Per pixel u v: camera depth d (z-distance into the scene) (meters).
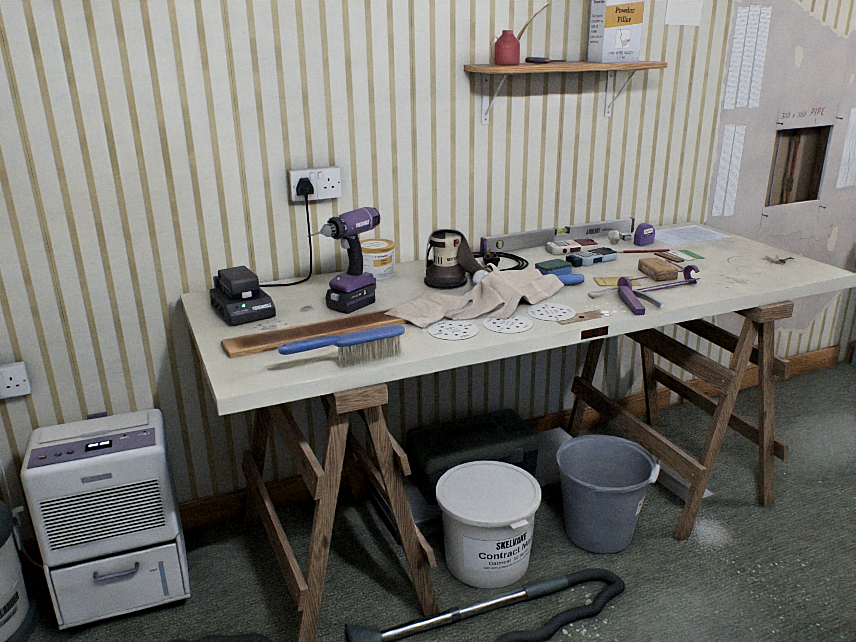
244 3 1.918
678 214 2.742
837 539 2.278
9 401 2.027
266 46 1.975
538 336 1.763
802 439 2.818
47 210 1.902
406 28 2.106
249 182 2.080
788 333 3.220
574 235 2.499
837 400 3.098
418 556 1.911
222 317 1.906
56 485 1.782
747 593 2.071
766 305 2.037
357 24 2.048
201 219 2.063
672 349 2.309
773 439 2.326
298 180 2.097
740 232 2.898
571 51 2.337
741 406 3.063
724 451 2.748
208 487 2.360
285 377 1.578
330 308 1.943
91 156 1.899
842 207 3.080
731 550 2.239
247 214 2.109
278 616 2.017
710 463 2.210
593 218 2.595
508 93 2.301
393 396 2.520
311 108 2.078
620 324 1.853
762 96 2.706
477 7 2.167
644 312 1.874
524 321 1.846
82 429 1.911
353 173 2.192
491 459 2.368
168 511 1.912
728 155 2.738
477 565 2.067
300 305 1.978
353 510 2.450
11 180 1.847
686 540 2.285
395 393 2.519
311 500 2.504
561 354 2.751
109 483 1.827
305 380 1.563
